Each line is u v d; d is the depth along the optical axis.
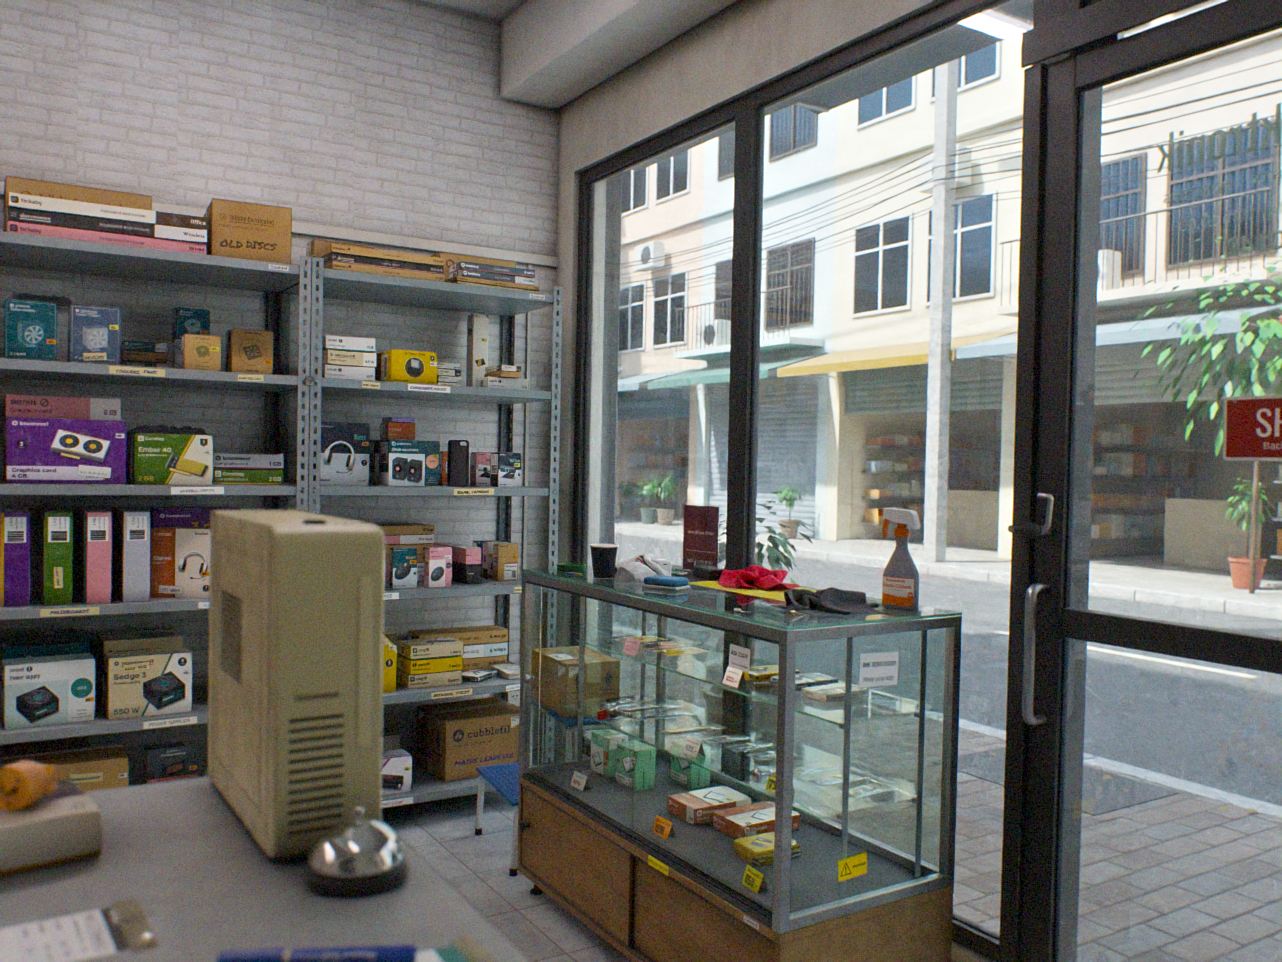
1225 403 1.878
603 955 2.675
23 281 3.288
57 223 2.985
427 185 3.982
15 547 2.951
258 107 3.648
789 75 3.072
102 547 3.061
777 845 2.061
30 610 2.938
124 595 3.102
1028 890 2.233
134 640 3.280
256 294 3.664
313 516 1.076
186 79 3.522
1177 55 1.967
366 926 0.803
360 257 3.423
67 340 3.358
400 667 3.668
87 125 3.370
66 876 0.884
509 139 4.155
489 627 4.046
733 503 3.292
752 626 2.135
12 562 2.948
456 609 4.094
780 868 2.053
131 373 3.057
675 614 2.375
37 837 0.893
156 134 3.479
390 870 0.878
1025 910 2.239
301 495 3.325
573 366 4.179
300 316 3.307
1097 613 2.101
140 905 0.831
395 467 3.603
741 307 3.263
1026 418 2.231
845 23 2.835
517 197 4.181
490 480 3.798
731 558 3.299
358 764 0.944
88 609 3.015
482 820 3.667
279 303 3.677
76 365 2.982
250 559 0.983
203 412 3.583
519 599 4.237
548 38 3.766
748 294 3.233
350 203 3.829
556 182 4.271
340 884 0.853
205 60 3.552
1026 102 2.235
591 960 2.647
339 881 0.856
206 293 3.576
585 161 4.074
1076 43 2.120
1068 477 2.172
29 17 3.274
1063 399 2.169
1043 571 2.208
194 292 3.556
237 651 1.025
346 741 0.937
